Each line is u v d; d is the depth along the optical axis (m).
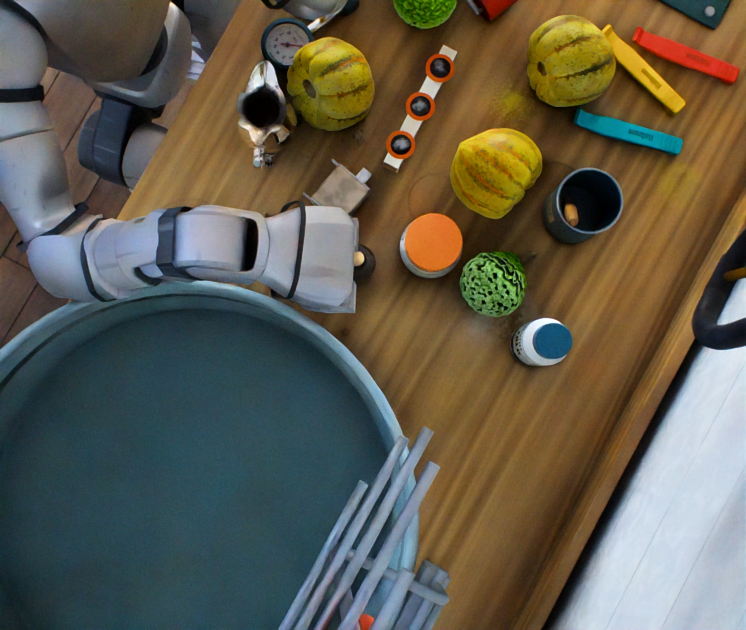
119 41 0.959
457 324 1.045
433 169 1.056
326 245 0.789
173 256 0.744
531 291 1.049
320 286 0.784
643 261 1.054
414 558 0.875
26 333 0.880
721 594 0.680
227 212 0.746
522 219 1.054
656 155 1.062
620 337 1.048
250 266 0.782
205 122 1.054
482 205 0.994
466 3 1.069
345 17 1.065
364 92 0.988
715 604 0.681
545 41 0.984
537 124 1.062
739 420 0.808
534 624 0.967
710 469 0.812
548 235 1.054
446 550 1.029
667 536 0.823
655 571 0.809
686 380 0.987
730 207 1.060
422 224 0.998
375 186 1.053
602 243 1.055
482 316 1.046
